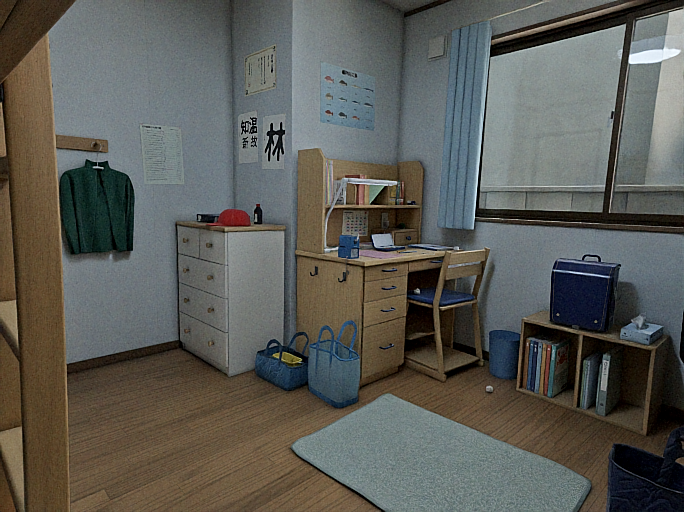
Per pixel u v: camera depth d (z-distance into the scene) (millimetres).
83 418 2056
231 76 3038
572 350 2495
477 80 2658
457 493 1581
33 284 597
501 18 2678
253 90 2860
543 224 2570
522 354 2429
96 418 2057
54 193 601
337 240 2915
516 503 1538
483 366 2793
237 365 2567
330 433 1942
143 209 2730
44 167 591
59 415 638
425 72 3091
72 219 2405
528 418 2152
